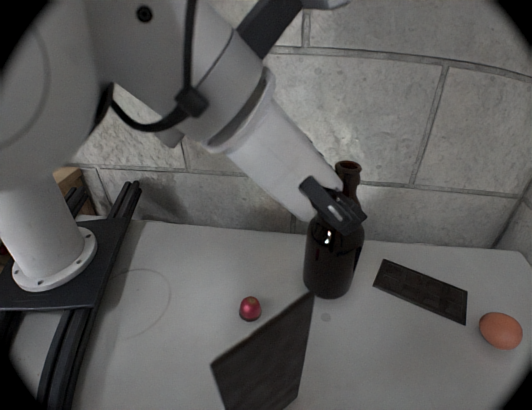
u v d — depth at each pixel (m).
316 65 0.406
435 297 0.347
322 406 0.251
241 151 0.170
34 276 0.311
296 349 0.185
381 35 0.369
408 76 0.396
